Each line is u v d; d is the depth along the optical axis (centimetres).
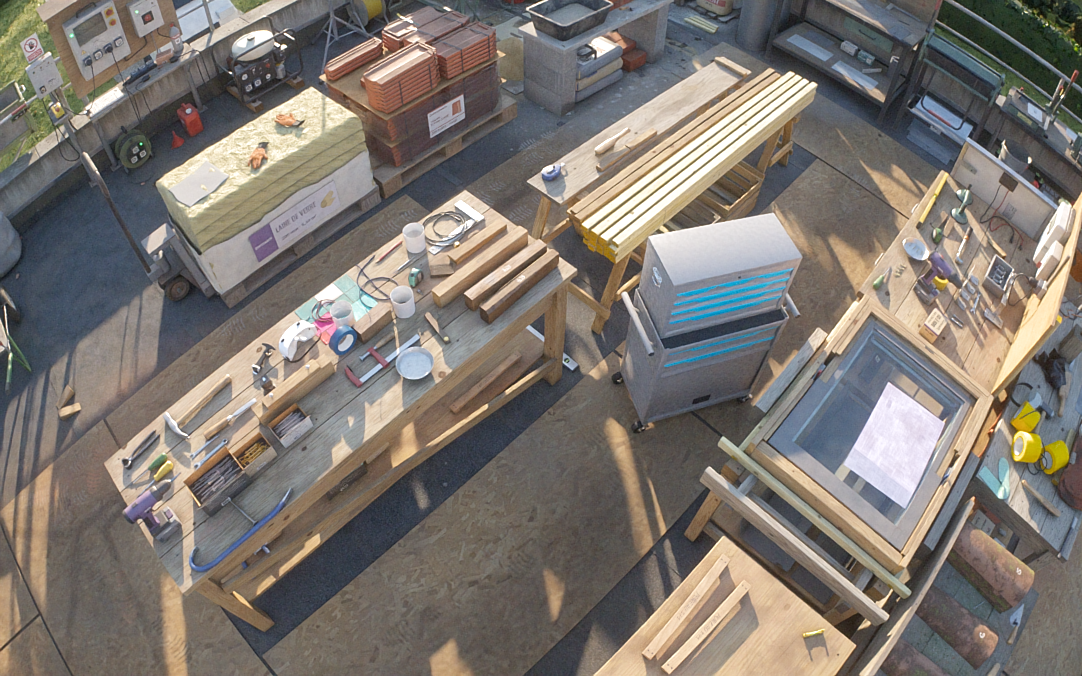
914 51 487.3
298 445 253.1
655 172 345.6
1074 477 230.1
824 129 486.9
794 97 388.1
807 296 394.9
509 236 298.0
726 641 210.0
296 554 292.2
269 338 280.4
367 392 265.6
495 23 569.6
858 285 399.8
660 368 297.7
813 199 441.8
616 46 489.2
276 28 526.7
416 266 300.0
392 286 294.2
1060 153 369.1
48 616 285.2
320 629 292.9
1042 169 448.5
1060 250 255.6
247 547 242.1
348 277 297.3
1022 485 233.0
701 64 531.6
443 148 457.7
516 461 340.5
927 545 223.4
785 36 529.6
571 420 352.6
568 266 298.7
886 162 468.1
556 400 360.1
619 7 458.9
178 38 442.0
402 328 282.0
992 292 291.2
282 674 279.8
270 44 485.3
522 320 297.4
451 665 284.7
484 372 344.1
